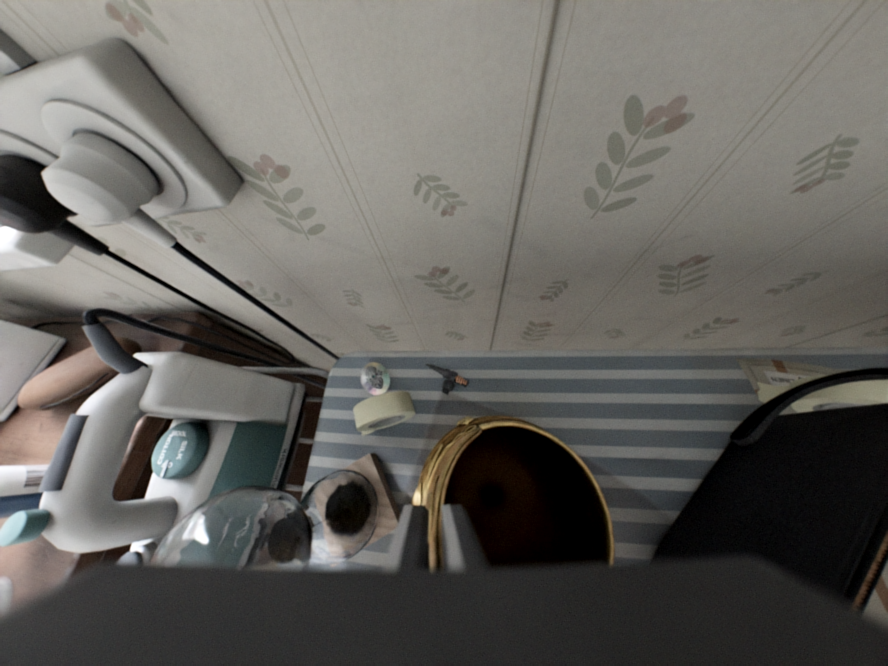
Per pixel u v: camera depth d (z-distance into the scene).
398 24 0.107
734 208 0.178
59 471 0.129
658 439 0.203
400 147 0.156
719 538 0.141
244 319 0.410
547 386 0.237
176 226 0.225
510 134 0.146
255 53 0.117
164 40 0.113
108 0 0.102
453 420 0.237
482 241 0.227
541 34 0.108
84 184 0.115
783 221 0.185
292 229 0.224
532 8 0.101
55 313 0.432
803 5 0.094
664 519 0.180
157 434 0.302
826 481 0.122
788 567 0.109
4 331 0.313
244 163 0.169
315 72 0.124
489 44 0.112
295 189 0.187
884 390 0.150
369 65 0.121
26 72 0.107
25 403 0.283
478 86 0.126
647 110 0.130
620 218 0.194
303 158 0.165
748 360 0.218
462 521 0.069
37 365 0.341
